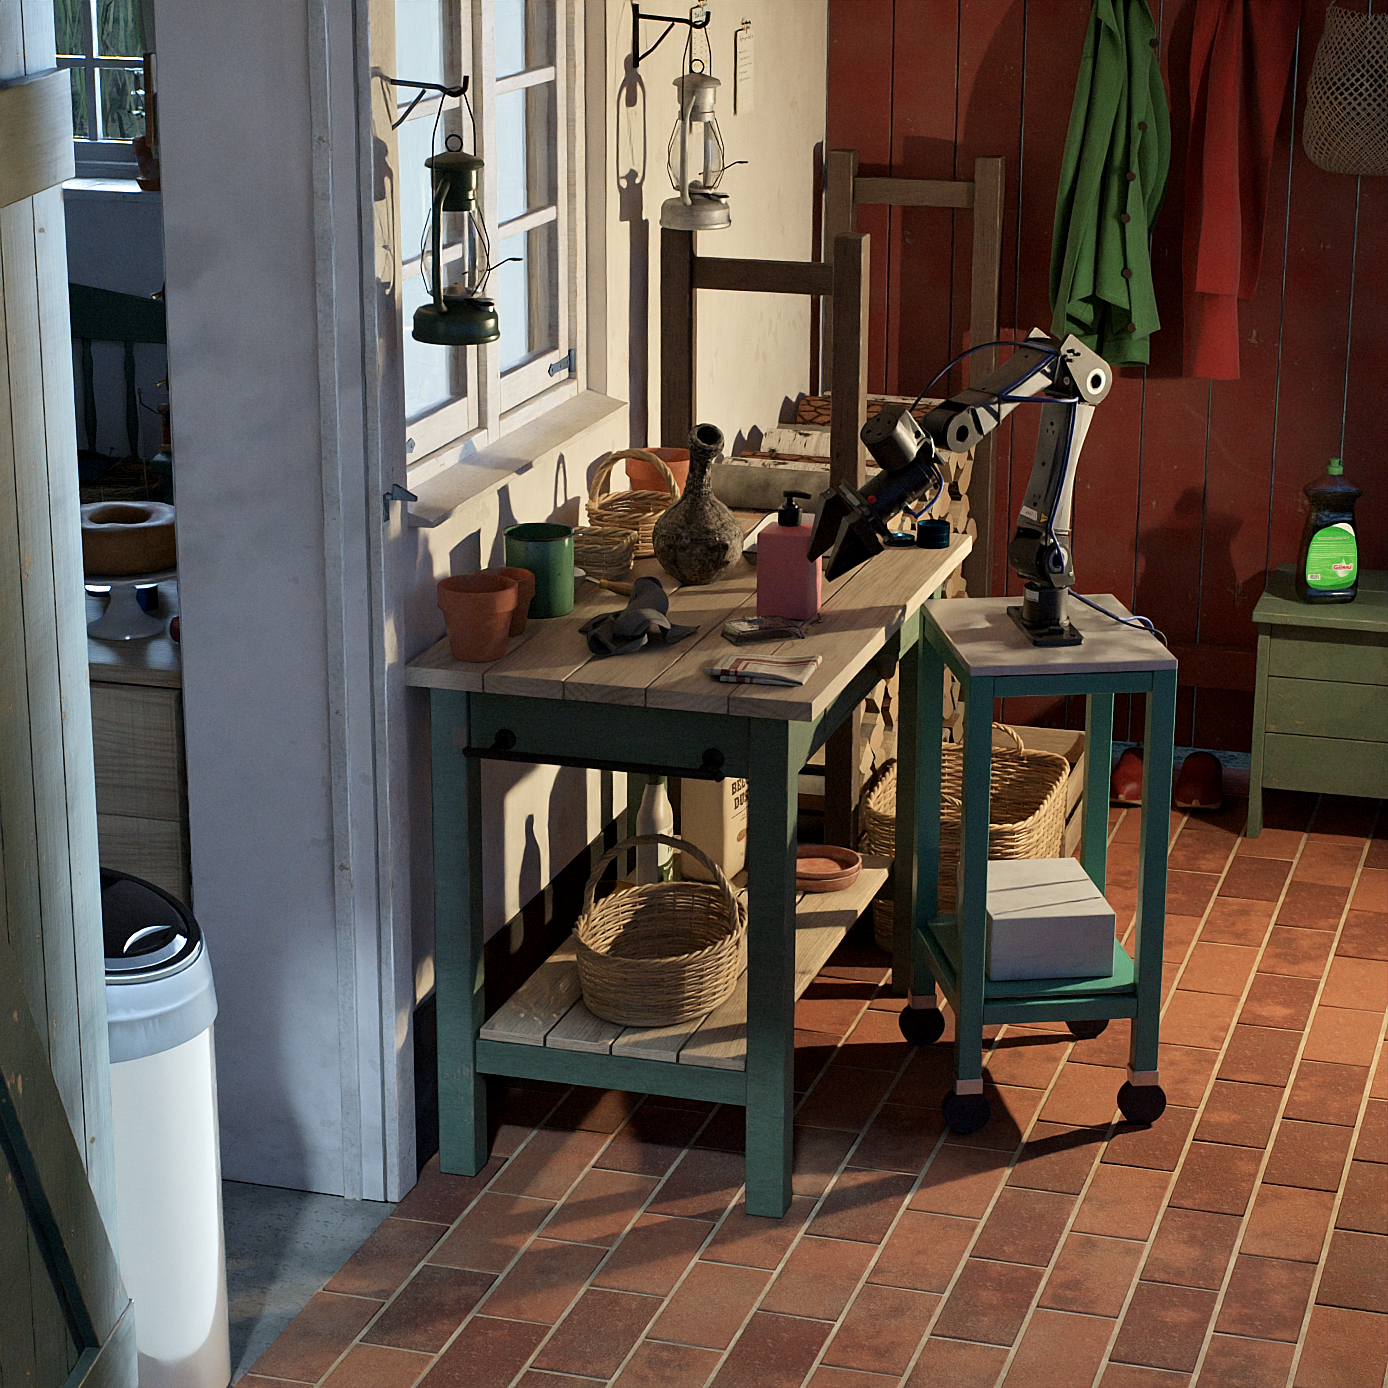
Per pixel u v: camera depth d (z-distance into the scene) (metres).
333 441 4.219
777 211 6.047
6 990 3.121
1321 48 5.961
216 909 4.484
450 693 4.406
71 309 6.577
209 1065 3.884
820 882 5.085
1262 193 6.070
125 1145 3.792
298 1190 4.589
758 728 4.287
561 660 4.412
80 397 6.680
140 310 6.531
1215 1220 4.488
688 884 4.820
